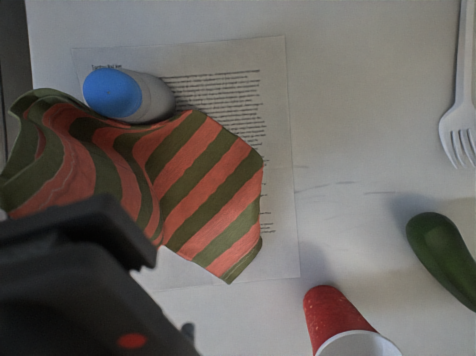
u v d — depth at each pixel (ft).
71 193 0.525
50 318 0.220
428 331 1.400
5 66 1.267
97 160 0.771
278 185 1.253
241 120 1.198
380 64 1.182
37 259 0.222
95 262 0.218
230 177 1.207
